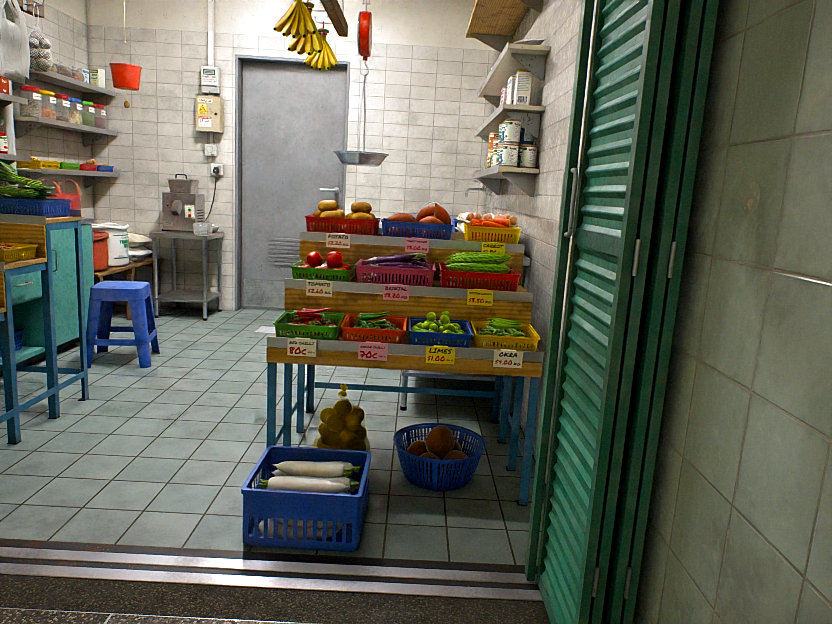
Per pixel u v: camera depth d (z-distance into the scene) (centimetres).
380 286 235.9
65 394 305.9
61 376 332.1
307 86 500.9
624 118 127.9
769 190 98.4
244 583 170.0
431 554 189.8
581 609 135.4
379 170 503.2
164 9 479.3
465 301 236.3
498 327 219.9
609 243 129.6
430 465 228.5
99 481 222.0
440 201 508.2
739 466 102.6
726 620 103.8
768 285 97.2
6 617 152.1
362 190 506.1
